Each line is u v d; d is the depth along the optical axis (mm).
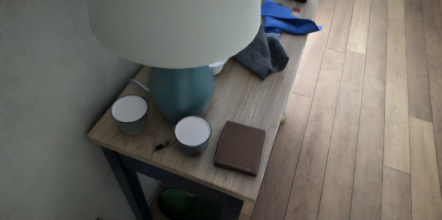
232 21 393
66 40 514
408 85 1970
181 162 601
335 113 1779
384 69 2054
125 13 363
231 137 625
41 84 493
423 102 1882
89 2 407
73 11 508
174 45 382
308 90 1884
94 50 595
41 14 448
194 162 603
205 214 1037
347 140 1662
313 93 1870
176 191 1169
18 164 501
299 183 1481
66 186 654
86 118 643
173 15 356
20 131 482
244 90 737
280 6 931
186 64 403
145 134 638
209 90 598
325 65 2042
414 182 1525
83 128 645
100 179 790
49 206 618
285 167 1531
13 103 452
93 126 678
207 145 630
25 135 495
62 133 584
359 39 2248
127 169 777
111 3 365
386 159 1601
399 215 1411
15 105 457
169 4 347
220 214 1002
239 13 396
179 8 351
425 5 2620
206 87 588
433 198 1477
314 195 1447
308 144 1629
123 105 609
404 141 1682
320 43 2188
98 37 424
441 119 1803
